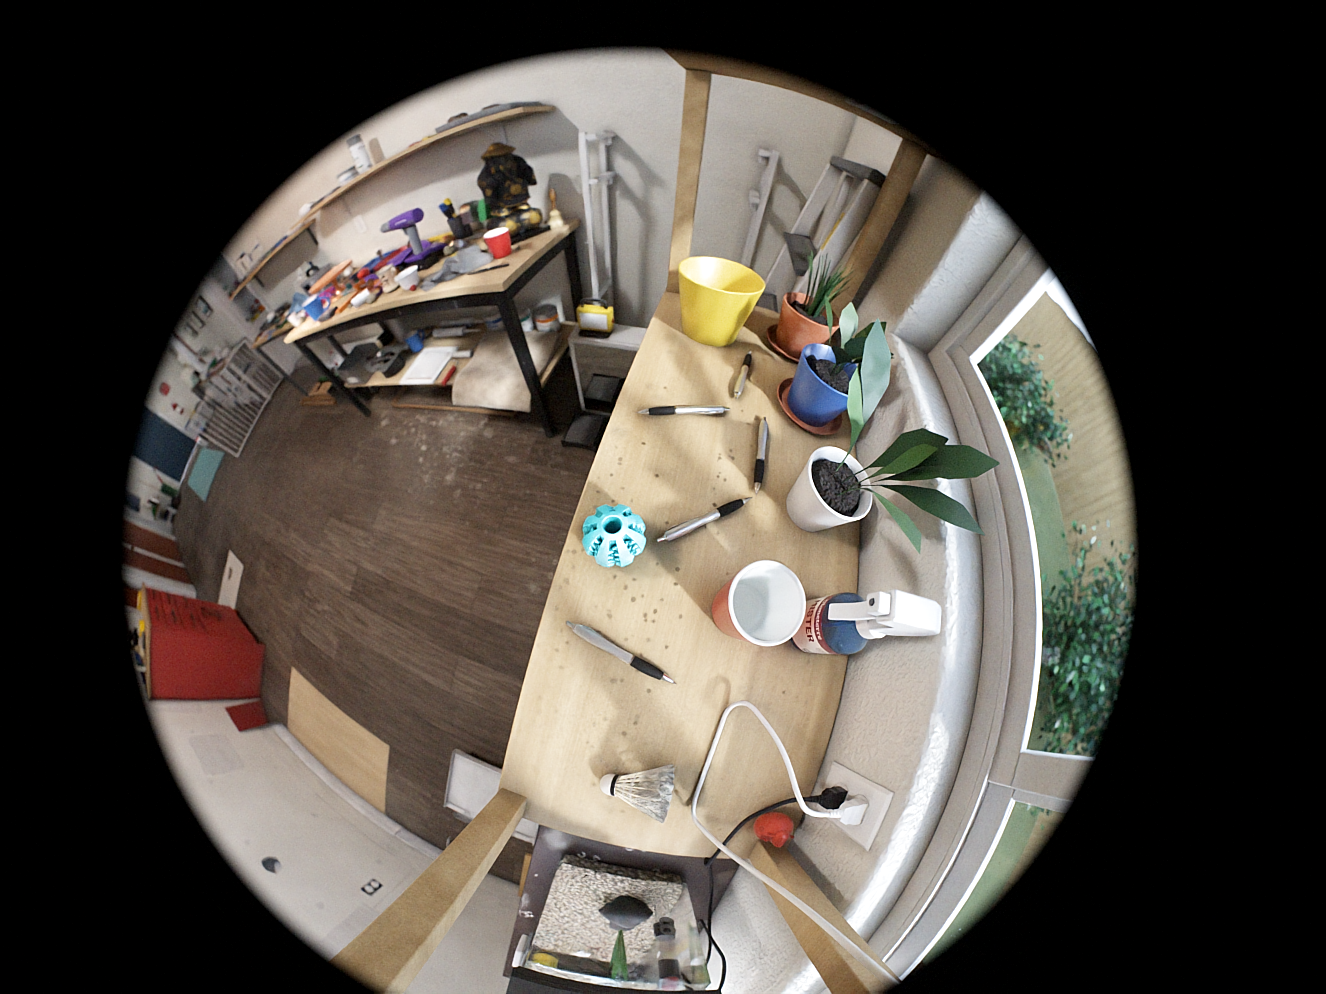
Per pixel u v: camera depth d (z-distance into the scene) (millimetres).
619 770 304
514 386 1096
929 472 189
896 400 310
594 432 1337
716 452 405
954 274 154
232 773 381
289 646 1099
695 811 289
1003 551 180
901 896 111
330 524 1290
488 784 926
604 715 322
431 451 1386
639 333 998
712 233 710
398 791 949
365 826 753
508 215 578
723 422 419
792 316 381
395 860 666
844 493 303
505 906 685
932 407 266
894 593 170
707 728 317
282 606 1158
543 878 329
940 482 237
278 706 991
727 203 576
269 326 844
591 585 359
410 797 947
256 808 360
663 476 395
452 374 1144
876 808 179
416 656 1129
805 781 293
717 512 369
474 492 1320
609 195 624
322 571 1219
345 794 856
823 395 342
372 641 1137
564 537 1264
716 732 313
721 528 377
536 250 644
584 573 363
